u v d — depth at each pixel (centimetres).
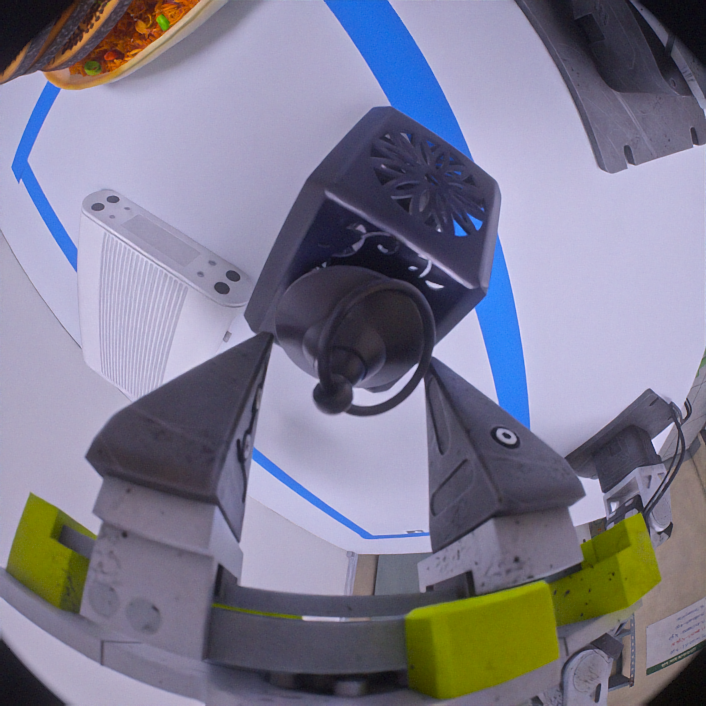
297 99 13.6
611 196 13.8
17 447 19.9
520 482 5.2
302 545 64.4
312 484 46.5
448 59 10.8
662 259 15.2
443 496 7.2
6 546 13.1
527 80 10.6
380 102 13.4
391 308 7.8
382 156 14.2
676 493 135.4
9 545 13.5
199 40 10.1
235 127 14.9
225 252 21.3
